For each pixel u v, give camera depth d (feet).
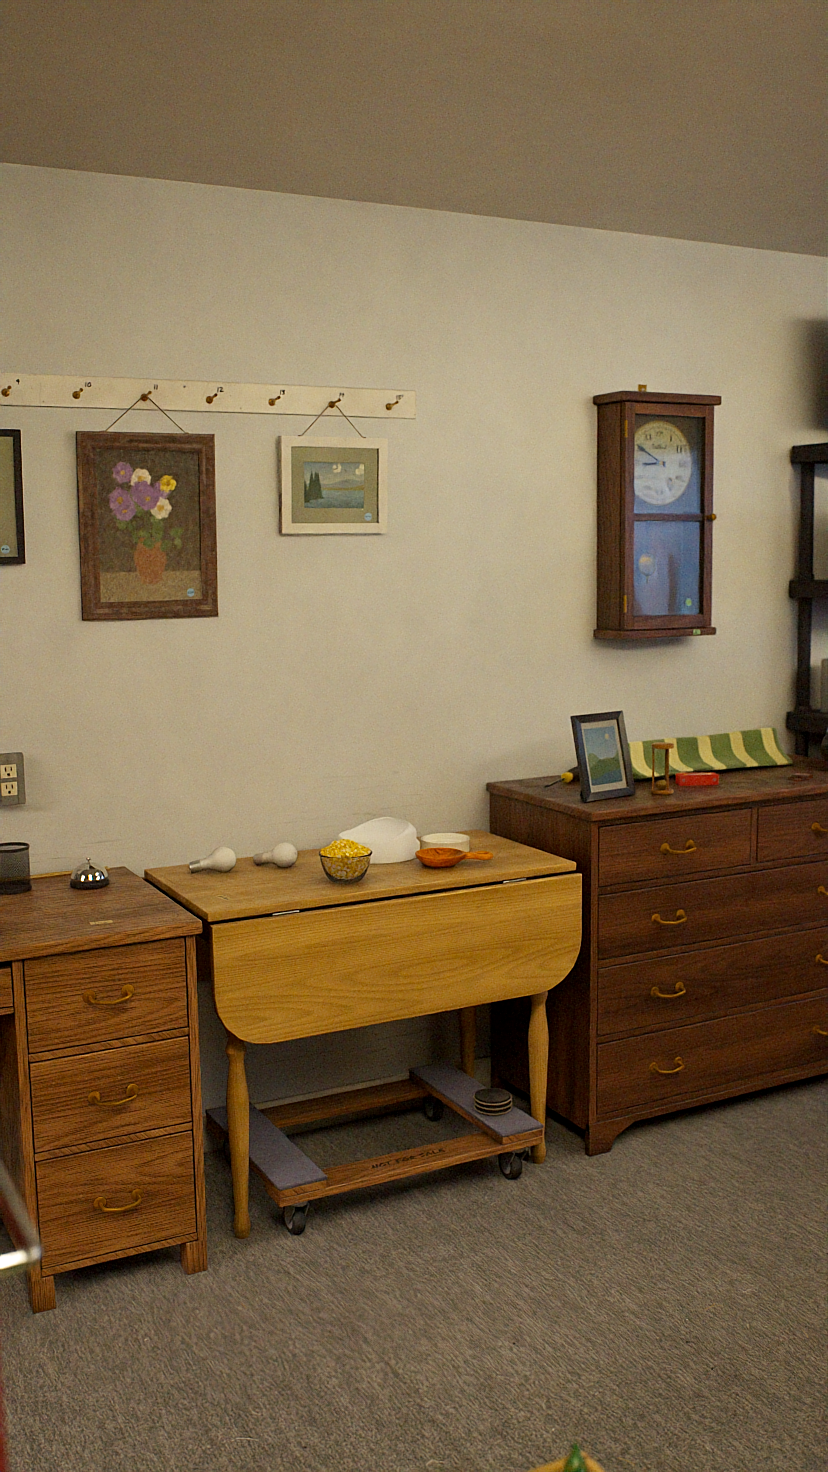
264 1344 8.373
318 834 11.286
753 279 12.709
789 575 13.309
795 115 8.732
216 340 10.419
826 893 11.726
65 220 9.802
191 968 8.951
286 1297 8.911
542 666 12.109
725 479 12.816
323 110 8.556
